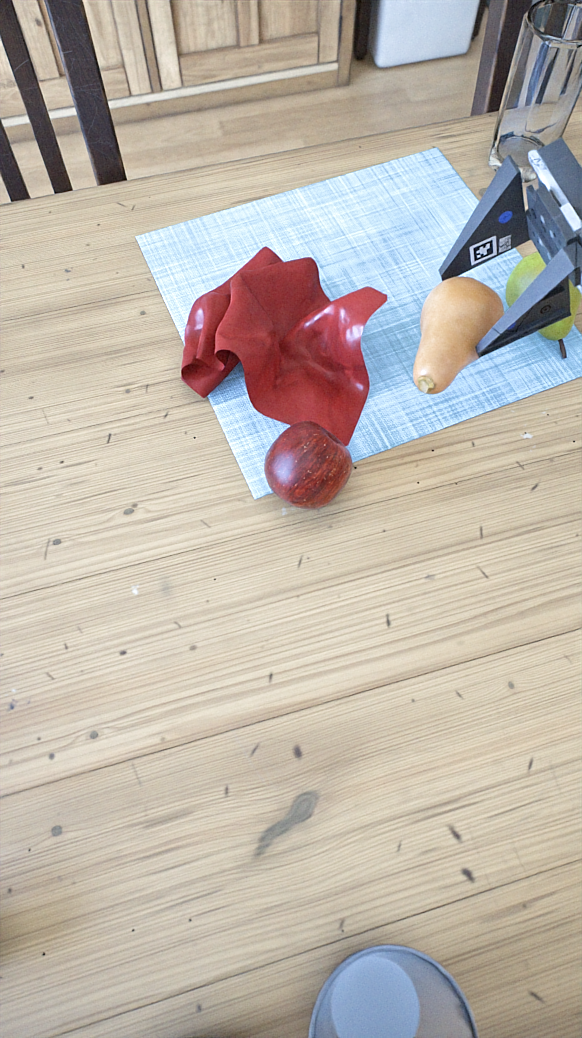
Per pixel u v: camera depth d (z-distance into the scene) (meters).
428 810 0.468
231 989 0.424
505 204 0.504
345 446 0.543
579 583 0.539
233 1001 0.421
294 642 0.518
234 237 0.696
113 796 0.471
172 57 1.801
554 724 0.493
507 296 0.625
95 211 0.713
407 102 1.973
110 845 0.458
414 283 0.671
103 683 0.504
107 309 0.656
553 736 0.490
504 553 0.550
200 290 0.666
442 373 0.502
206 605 0.530
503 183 0.492
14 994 0.422
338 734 0.489
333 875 0.451
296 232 0.699
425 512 0.565
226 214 0.710
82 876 0.450
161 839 0.460
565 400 0.614
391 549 0.551
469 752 0.485
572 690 0.504
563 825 0.465
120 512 0.564
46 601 0.531
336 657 0.513
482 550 0.551
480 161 0.748
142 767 0.479
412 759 0.482
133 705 0.497
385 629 0.523
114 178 0.803
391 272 0.677
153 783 0.475
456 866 0.454
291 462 0.512
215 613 0.527
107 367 0.627
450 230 0.702
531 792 0.474
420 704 0.499
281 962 0.430
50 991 0.423
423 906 0.444
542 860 0.456
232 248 0.690
